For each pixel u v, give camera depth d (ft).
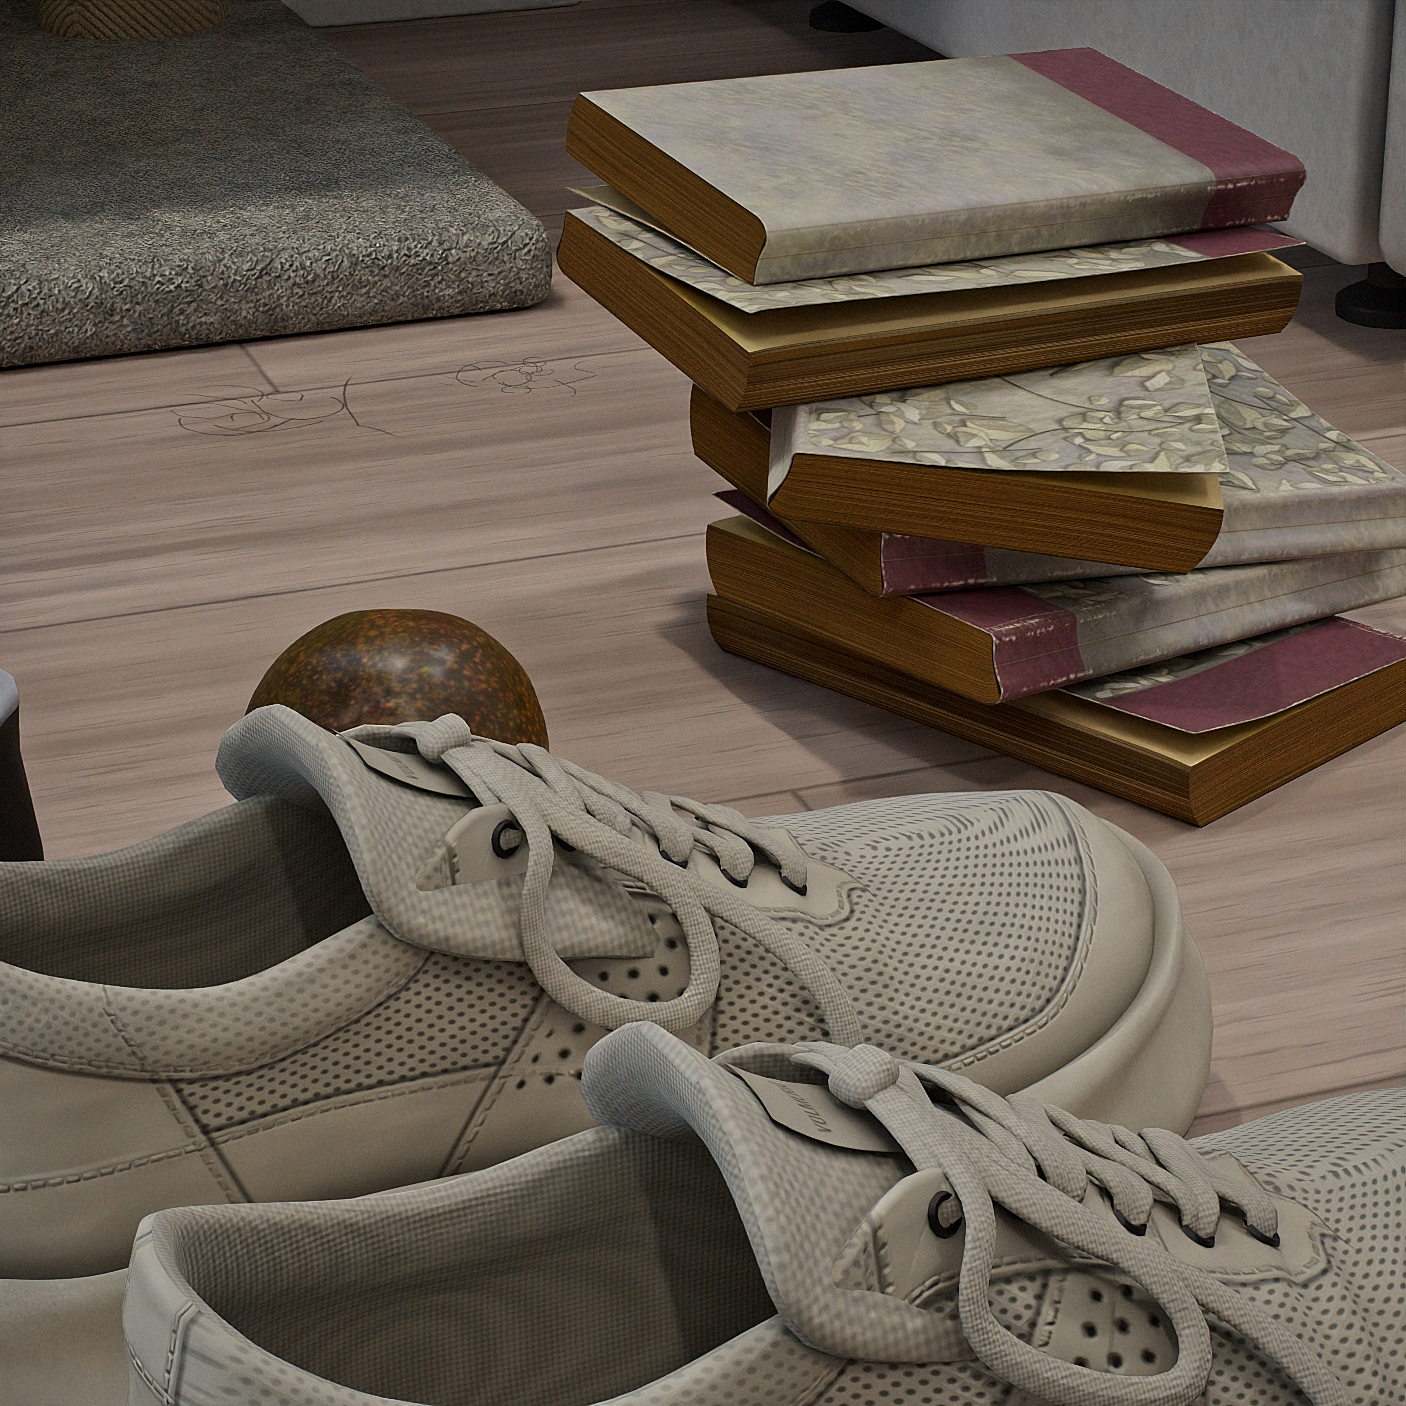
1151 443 2.734
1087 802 2.792
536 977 1.979
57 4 4.969
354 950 1.913
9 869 1.993
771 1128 1.583
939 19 4.752
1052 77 3.140
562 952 1.989
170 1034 1.858
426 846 1.957
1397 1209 1.809
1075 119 3.032
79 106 4.580
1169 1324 1.659
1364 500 2.953
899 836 2.231
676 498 3.473
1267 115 3.899
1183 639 2.845
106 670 3.077
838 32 5.458
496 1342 1.736
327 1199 1.966
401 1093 1.972
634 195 2.927
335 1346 1.689
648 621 3.167
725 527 2.933
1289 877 2.661
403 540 3.372
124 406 3.768
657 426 3.682
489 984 1.984
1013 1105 1.733
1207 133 3.026
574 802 2.025
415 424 3.699
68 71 4.772
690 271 2.816
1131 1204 1.690
